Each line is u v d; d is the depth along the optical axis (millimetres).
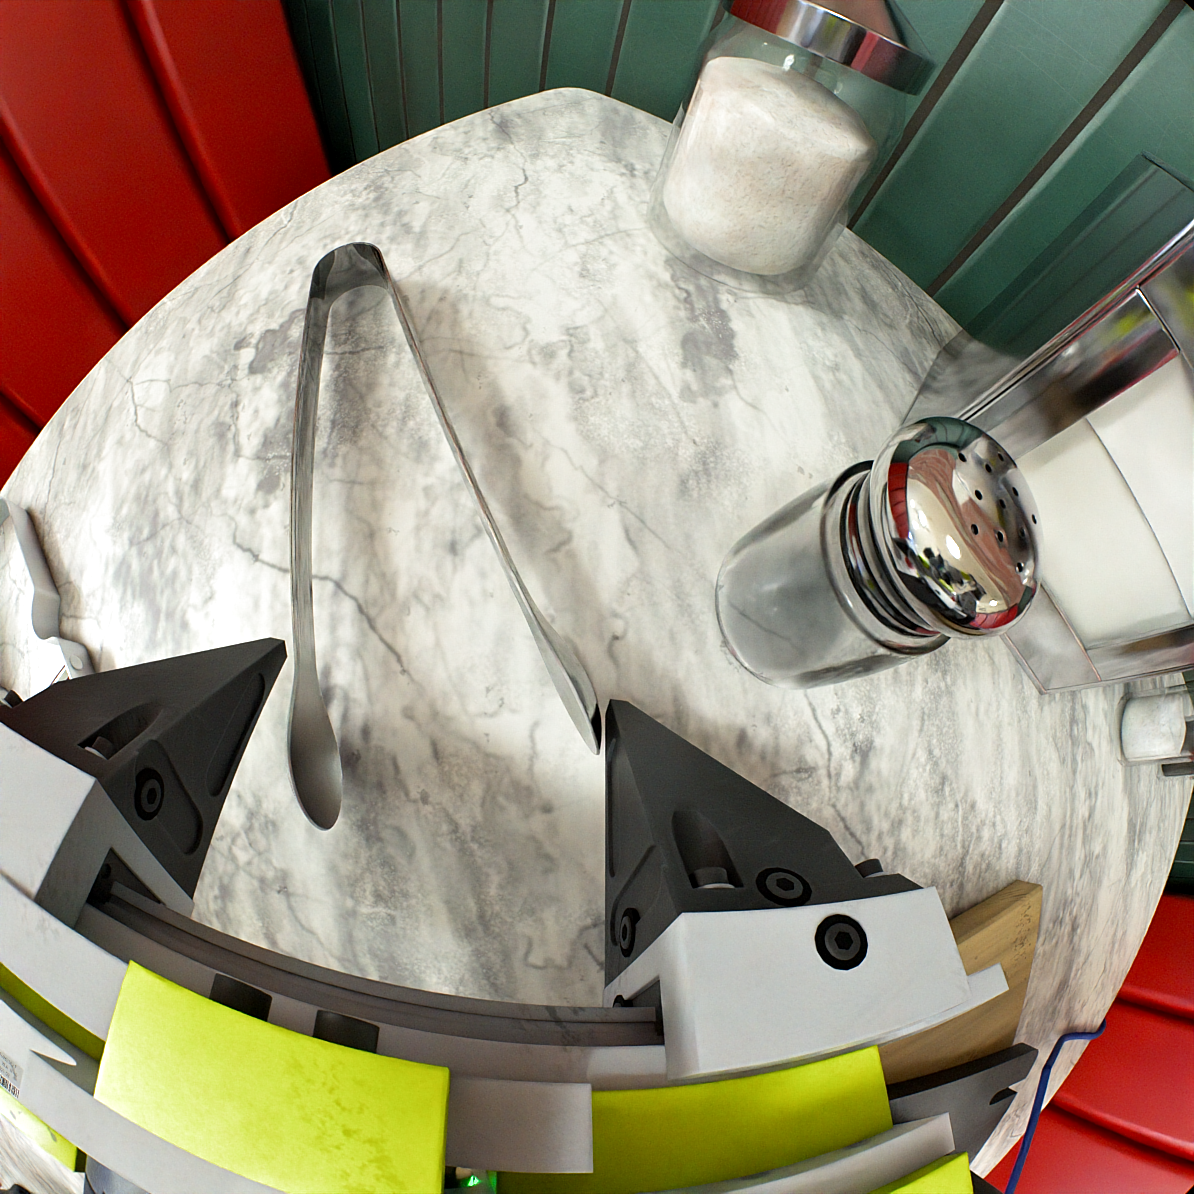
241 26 178
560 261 164
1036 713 151
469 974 110
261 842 110
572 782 126
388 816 118
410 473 138
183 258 358
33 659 105
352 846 114
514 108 193
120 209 247
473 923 114
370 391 143
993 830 138
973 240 182
